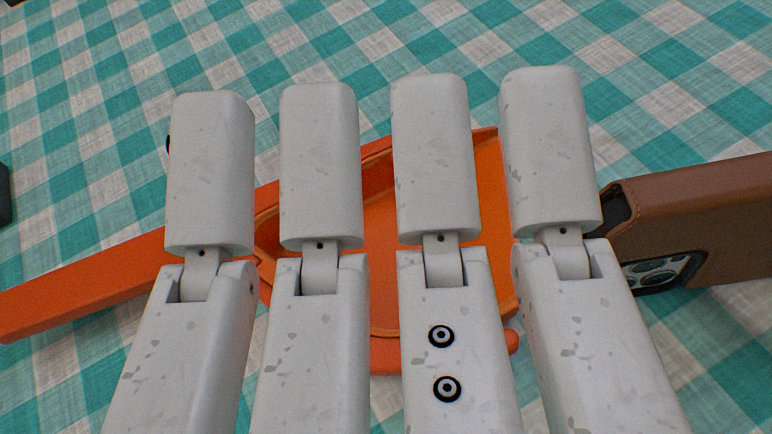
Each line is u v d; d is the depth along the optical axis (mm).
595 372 64
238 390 76
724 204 169
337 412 63
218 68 390
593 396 62
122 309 294
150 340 73
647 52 313
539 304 74
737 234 187
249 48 395
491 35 348
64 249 327
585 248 81
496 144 270
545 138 84
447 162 84
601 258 77
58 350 289
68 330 294
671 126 282
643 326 69
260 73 377
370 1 394
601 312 71
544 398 72
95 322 293
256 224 270
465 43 349
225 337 74
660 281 228
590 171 83
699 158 269
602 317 70
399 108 87
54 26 475
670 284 229
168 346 72
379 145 278
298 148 86
